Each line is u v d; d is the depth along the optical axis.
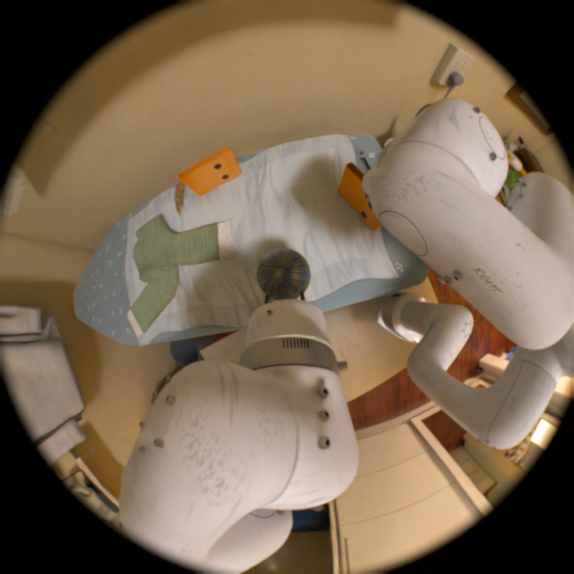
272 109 0.300
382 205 0.089
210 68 0.149
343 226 0.315
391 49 0.111
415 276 0.304
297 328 0.134
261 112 0.303
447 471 0.389
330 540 0.345
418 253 0.094
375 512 0.355
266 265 0.199
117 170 0.279
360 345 0.501
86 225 0.381
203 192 0.330
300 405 0.069
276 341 0.111
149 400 0.683
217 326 0.330
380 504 0.399
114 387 0.502
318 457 0.051
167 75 0.124
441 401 0.148
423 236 0.075
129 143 0.229
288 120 0.346
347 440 0.070
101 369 0.469
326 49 0.141
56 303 0.311
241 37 0.098
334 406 0.083
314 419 0.066
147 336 0.341
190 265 0.335
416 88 0.205
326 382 0.093
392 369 0.490
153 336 0.339
